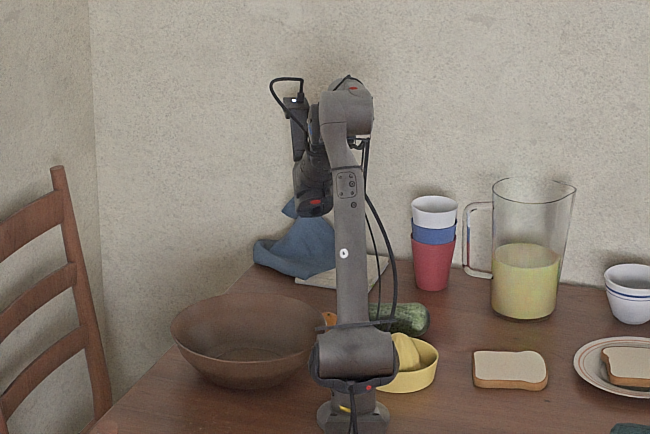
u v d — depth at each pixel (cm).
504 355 236.7
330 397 226.5
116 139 289.2
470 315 252.8
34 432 283.0
